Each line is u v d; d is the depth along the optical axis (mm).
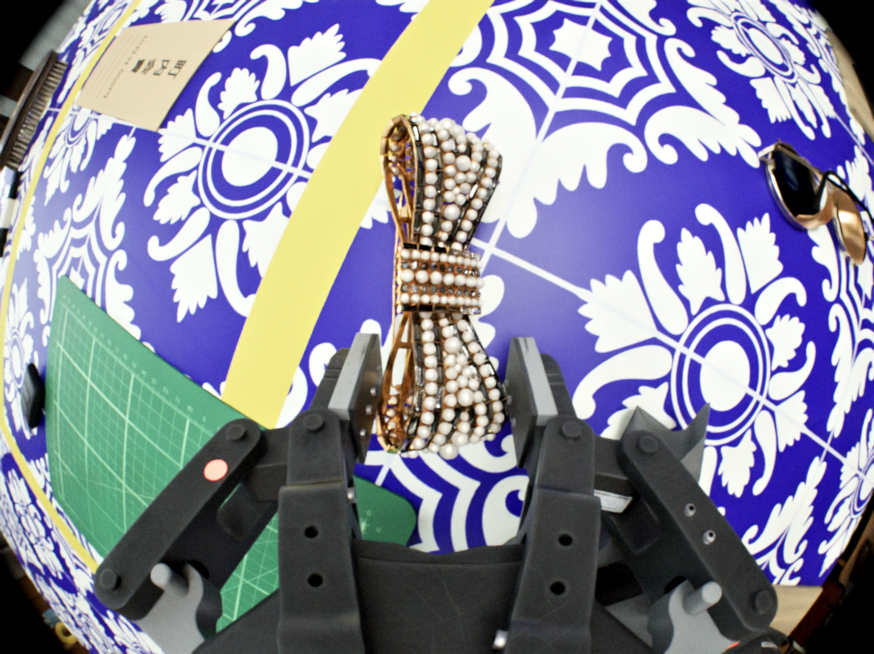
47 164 174
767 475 124
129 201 157
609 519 76
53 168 172
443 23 140
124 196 158
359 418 91
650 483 63
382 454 142
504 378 138
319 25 146
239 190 149
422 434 98
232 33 152
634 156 133
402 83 142
